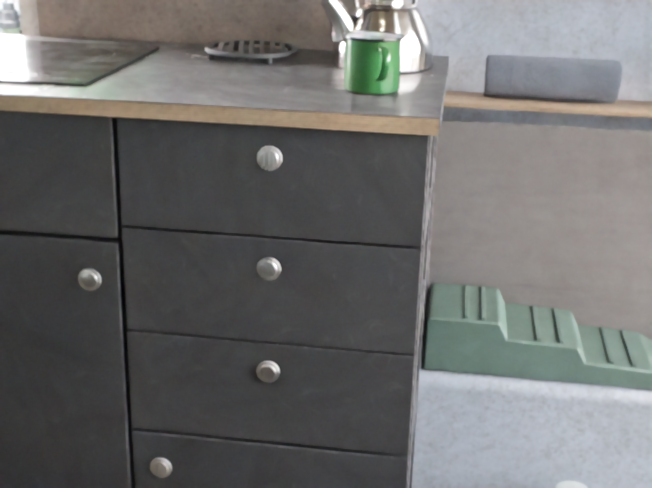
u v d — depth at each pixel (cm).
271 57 161.3
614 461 177.1
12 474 158.7
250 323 143.1
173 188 137.6
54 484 158.1
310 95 138.9
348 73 141.1
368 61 138.5
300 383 145.3
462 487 183.5
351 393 144.6
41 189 140.5
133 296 144.3
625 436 175.1
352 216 135.1
